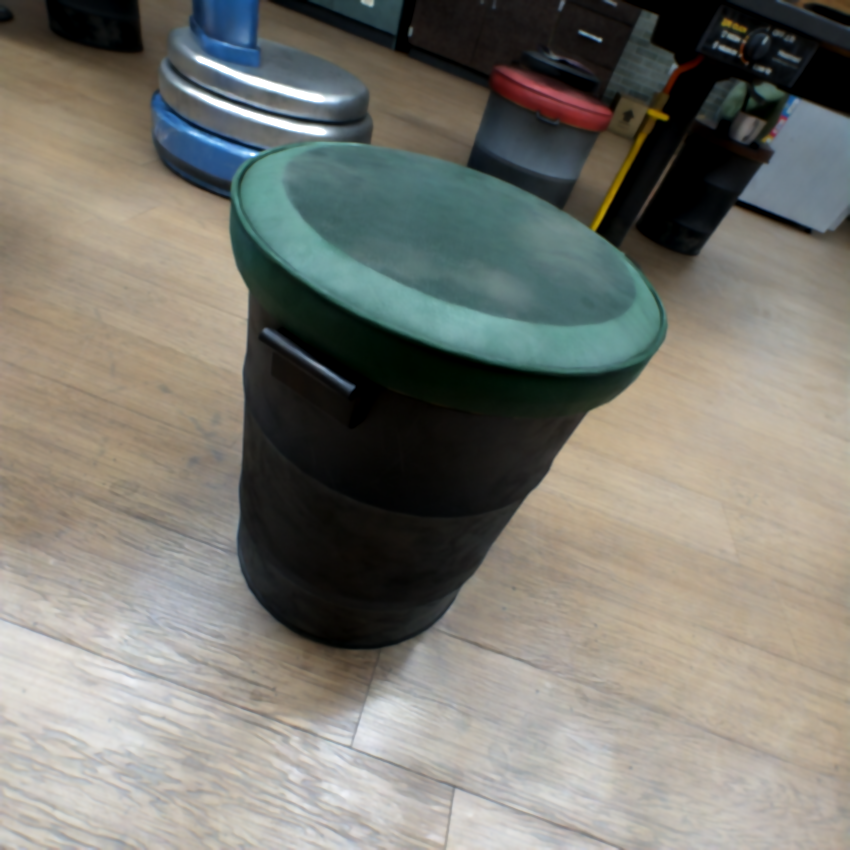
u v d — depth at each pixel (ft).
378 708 1.707
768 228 10.111
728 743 1.979
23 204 3.240
